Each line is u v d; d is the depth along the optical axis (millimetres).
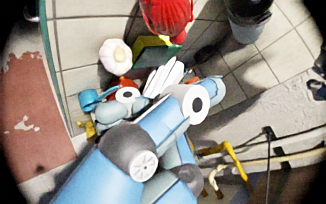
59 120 713
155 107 102
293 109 400
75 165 673
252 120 511
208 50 473
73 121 500
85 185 69
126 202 72
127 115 159
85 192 67
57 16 151
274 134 459
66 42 193
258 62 429
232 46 474
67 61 228
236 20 235
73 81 288
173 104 101
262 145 482
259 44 410
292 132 418
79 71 270
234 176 648
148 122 94
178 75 440
